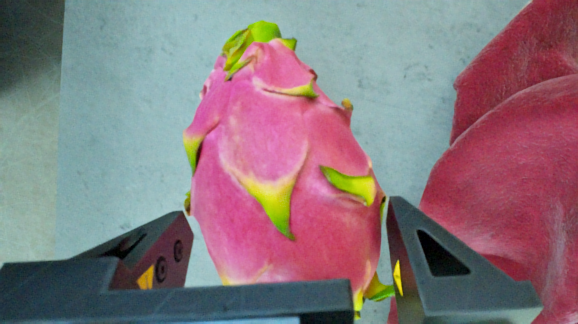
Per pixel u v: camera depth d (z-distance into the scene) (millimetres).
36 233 196
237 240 111
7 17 163
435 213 164
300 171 105
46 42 166
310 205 107
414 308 104
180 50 166
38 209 192
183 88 171
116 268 84
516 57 149
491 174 155
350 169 115
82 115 175
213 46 165
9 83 172
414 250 109
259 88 115
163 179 185
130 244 111
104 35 164
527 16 145
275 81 116
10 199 190
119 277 85
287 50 129
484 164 154
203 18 162
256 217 107
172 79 170
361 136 177
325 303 72
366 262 122
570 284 135
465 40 163
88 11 161
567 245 135
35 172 185
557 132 132
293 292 75
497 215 161
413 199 187
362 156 123
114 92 172
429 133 176
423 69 167
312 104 117
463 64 166
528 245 161
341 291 74
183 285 125
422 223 117
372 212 123
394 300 198
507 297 95
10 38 165
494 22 161
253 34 134
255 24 137
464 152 154
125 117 175
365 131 176
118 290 78
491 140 149
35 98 174
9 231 196
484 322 97
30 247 199
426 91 170
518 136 142
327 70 168
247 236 109
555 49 153
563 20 145
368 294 148
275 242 108
